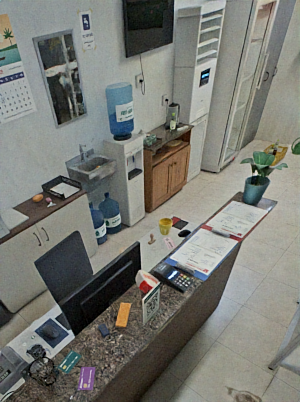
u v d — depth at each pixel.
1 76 1.719
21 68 1.778
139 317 0.970
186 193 3.535
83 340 0.934
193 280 1.058
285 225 2.846
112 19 2.063
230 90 2.995
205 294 1.649
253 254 2.614
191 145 3.331
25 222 2.061
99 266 2.780
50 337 1.319
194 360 1.956
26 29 1.693
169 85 2.880
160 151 3.017
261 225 2.896
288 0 3.019
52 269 1.638
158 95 2.836
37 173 2.263
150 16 2.225
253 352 1.940
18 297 2.350
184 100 2.919
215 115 3.275
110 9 2.013
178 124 2.968
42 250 2.275
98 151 2.626
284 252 2.579
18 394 0.831
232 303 2.254
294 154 3.885
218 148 3.514
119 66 2.316
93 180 2.354
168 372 1.920
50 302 2.525
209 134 3.477
